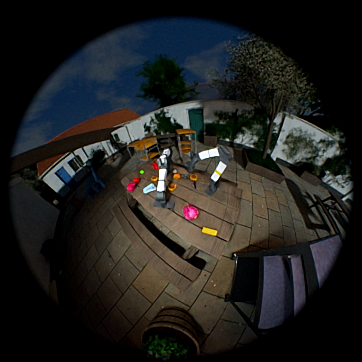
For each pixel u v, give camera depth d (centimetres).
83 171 352.6
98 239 106.1
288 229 63.6
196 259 86.4
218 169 57.2
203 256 87.9
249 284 33.8
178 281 43.7
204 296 45.0
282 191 122.8
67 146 92.1
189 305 37.7
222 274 62.9
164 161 67.8
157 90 237.6
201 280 62.9
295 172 157.1
